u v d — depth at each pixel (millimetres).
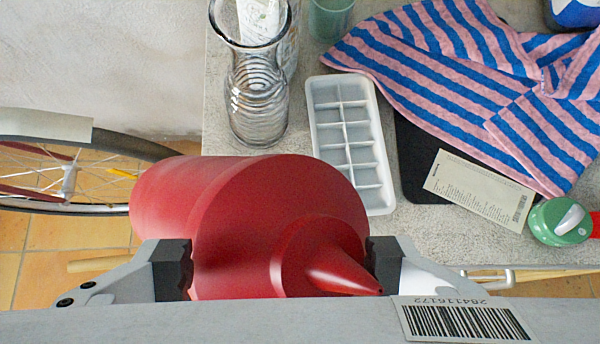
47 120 779
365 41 784
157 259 132
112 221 1541
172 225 190
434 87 769
